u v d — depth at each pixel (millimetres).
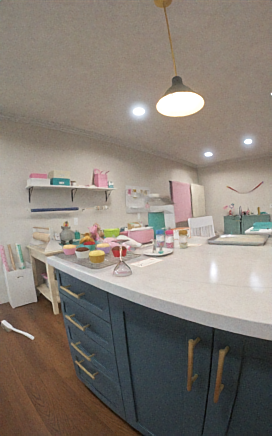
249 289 420
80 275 682
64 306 901
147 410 534
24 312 1852
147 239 1215
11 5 755
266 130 3243
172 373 456
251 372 312
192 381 373
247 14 952
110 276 615
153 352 503
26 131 2385
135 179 4087
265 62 1461
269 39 1156
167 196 4967
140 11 1002
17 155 2300
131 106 2450
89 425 649
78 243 2442
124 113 2639
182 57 1519
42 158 2584
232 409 328
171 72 1753
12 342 1290
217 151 4768
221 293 424
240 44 1280
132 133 3431
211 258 751
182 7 964
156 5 943
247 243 912
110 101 2276
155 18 1070
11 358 1090
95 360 733
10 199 2228
